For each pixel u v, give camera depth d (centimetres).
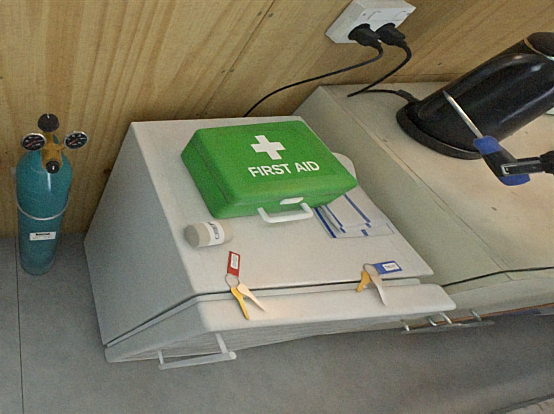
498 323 132.7
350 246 61.1
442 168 65.9
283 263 58.7
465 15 69.4
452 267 58.8
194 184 69.3
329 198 62.3
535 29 74.1
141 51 70.5
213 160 62.3
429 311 55.2
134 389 115.8
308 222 64.2
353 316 54.0
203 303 54.6
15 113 83.2
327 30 69.7
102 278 116.2
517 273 52.6
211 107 87.3
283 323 53.2
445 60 79.8
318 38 71.4
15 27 63.5
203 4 62.6
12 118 84.7
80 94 79.6
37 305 132.7
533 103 57.6
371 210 65.4
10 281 138.5
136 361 121.2
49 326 127.9
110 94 80.4
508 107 59.5
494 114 61.0
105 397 114.1
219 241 57.8
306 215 60.5
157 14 63.6
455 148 66.4
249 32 68.7
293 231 62.8
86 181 114.2
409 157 67.5
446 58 79.3
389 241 62.0
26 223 99.1
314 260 59.2
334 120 78.9
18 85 75.6
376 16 63.5
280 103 88.1
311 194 59.4
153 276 72.0
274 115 92.2
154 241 70.5
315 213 65.3
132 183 81.9
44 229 99.2
